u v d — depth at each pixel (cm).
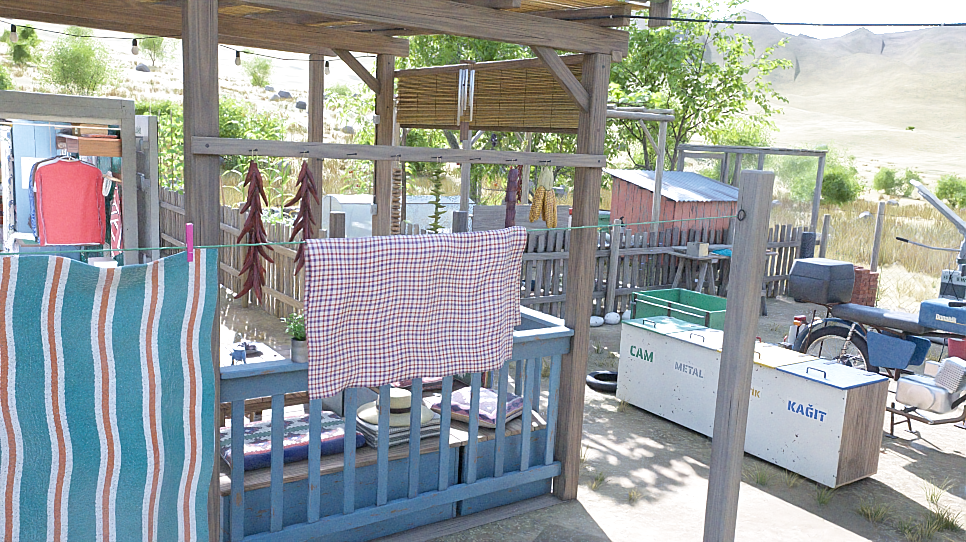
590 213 393.0
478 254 194.4
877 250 1016.4
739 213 249.0
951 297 825.1
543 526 389.4
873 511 427.8
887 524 413.7
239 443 313.7
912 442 536.1
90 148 588.8
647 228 945.0
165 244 1132.0
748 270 251.2
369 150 317.3
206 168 284.8
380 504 356.2
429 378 461.8
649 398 558.0
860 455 457.3
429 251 184.2
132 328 152.7
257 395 313.8
